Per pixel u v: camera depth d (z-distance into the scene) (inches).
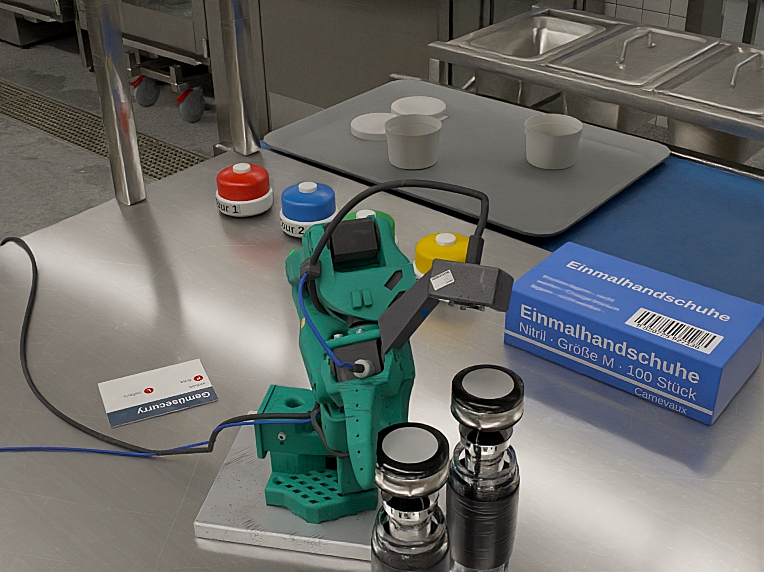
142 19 154.31
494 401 24.52
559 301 36.40
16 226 125.83
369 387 23.23
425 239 41.95
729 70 63.01
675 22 132.11
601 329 35.25
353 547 28.69
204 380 36.67
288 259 29.48
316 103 127.89
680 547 29.12
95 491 31.66
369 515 29.69
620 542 29.36
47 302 41.83
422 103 64.72
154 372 37.16
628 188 54.23
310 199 45.57
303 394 30.30
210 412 35.14
